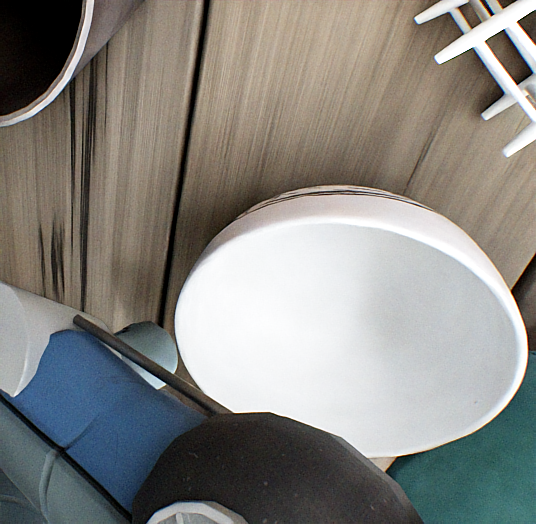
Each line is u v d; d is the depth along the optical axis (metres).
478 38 0.173
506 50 0.212
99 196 0.303
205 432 0.074
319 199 0.209
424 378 0.254
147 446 0.078
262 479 0.064
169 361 0.180
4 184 0.322
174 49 0.248
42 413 0.088
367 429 0.257
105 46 0.258
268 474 0.064
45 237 0.333
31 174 0.311
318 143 0.248
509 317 0.195
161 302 0.332
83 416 0.086
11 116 0.167
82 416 0.086
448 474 0.222
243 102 0.249
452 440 0.229
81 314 0.114
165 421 0.081
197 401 0.086
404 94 0.228
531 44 0.174
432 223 0.197
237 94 0.248
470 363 0.235
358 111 0.236
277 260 0.270
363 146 0.243
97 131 0.282
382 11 0.216
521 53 0.206
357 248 0.253
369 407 0.264
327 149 0.248
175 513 0.063
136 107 0.268
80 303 0.352
